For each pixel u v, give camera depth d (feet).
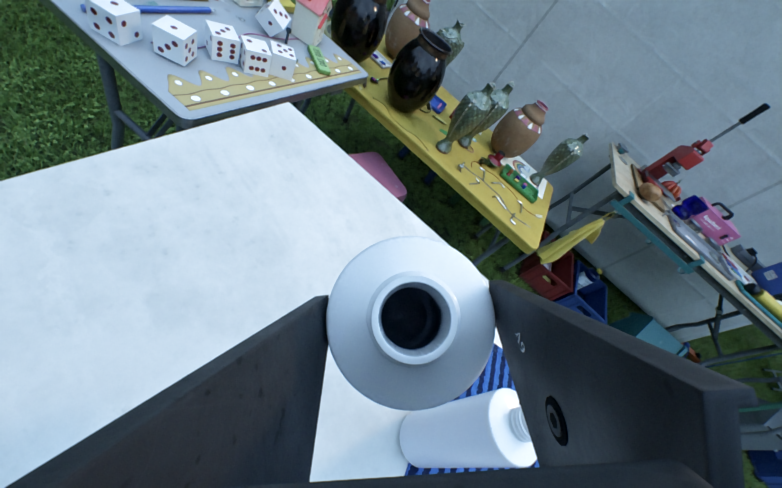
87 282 0.877
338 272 1.303
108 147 3.463
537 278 5.816
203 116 1.777
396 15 4.148
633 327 5.411
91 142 3.362
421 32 3.175
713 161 5.198
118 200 1.034
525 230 3.736
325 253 1.323
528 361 0.229
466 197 3.674
